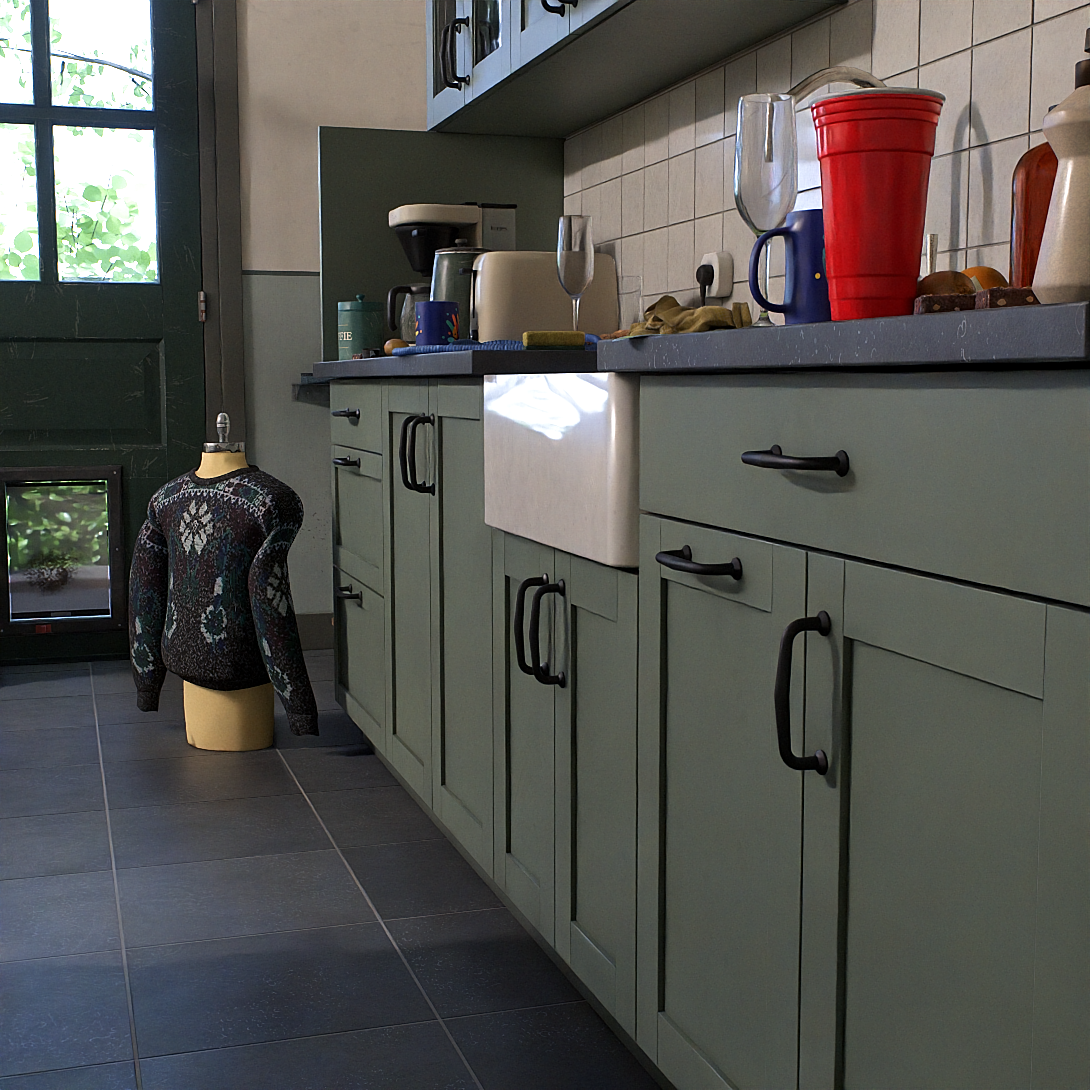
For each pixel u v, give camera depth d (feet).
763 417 4.518
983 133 6.605
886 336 3.595
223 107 15.290
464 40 10.575
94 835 9.526
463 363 7.337
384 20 15.746
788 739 4.182
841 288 3.998
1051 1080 3.285
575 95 10.214
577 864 6.411
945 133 6.884
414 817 9.911
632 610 5.615
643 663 5.526
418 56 15.891
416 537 9.115
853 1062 4.179
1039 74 6.218
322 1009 6.875
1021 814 3.401
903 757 3.874
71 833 9.569
